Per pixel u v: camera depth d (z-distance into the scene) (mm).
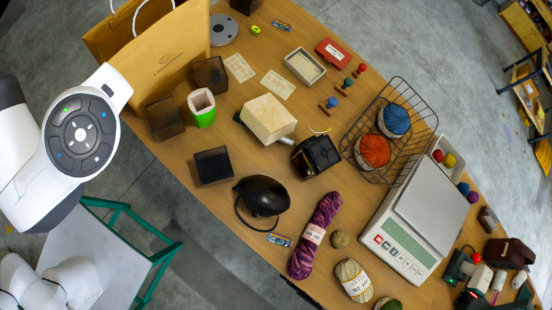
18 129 168
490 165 2070
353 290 684
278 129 688
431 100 2024
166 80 673
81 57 1543
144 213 1487
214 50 784
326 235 753
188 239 1514
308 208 757
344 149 743
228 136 749
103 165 205
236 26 792
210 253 1525
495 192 2036
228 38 780
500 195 2048
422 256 735
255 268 1559
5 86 150
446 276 792
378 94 797
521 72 2075
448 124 2022
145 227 1354
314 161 646
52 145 165
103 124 199
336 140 806
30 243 1254
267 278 1561
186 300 1444
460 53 2242
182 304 1434
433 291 788
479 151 2060
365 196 795
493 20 2613
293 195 755
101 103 199
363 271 704
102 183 1459
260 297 1532
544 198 2255
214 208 710
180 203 1541
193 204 1555
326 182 779
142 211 1486
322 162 650
